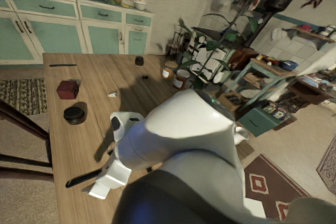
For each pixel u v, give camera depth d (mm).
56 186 319
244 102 2131
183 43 2836
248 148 569
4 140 979
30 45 1391
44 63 633
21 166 894
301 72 1692
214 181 104
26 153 955
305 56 1616
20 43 1347
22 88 1346
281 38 1750
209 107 129
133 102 594
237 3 2055
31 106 1227
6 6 1118
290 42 1690
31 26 1285
